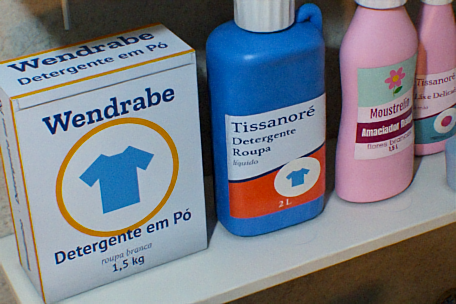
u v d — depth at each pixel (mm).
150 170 1047
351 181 1181
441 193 1208
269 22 1035
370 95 1126
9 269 1114
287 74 1061
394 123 1155
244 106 1061
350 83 1124
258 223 1138
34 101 946
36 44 1083
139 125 1016
